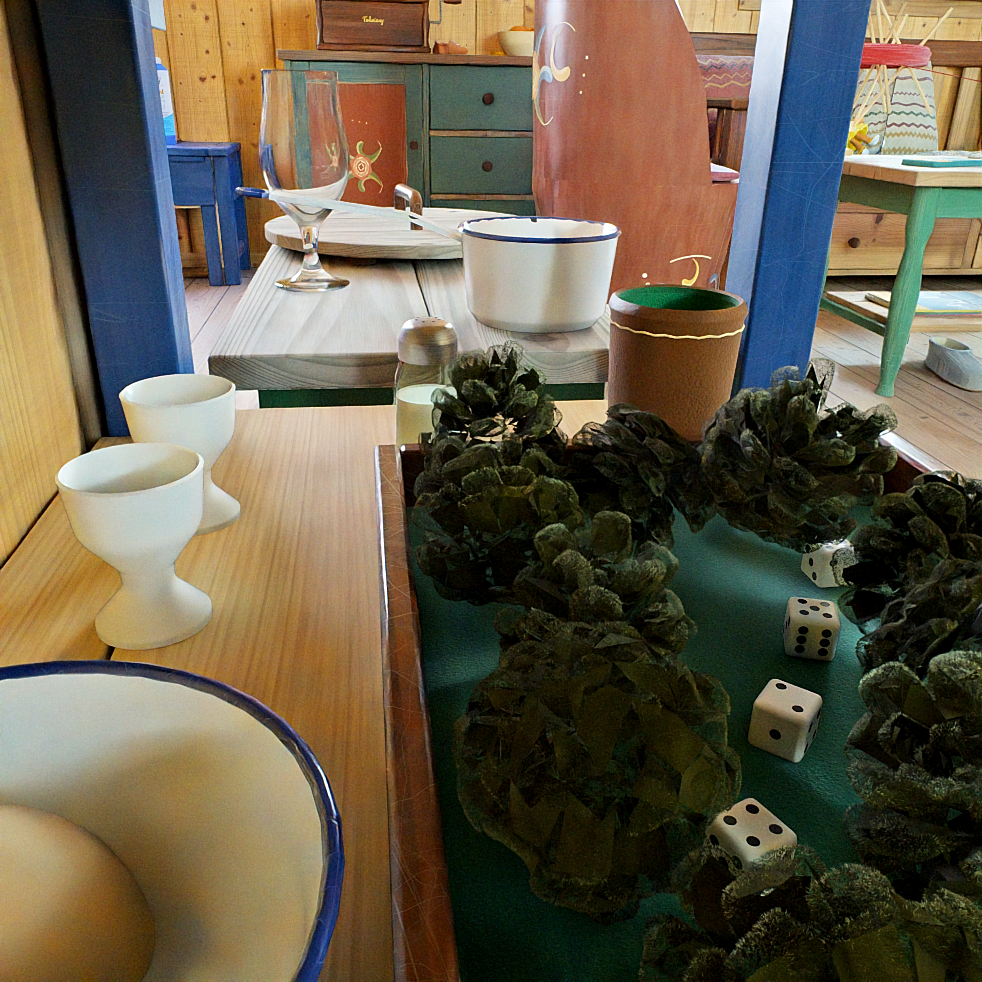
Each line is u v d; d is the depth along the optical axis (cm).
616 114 200.0
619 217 209.8
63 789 21.4
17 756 21.3
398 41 280.3
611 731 17.9
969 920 14.2
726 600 33.1
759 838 20.3
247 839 19.9
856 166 203.5
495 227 73.5
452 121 287.8
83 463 31.8
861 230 287.6
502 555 29.6
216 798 20.7
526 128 291.8
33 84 44.1
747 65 319.0
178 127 318.1
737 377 55.8
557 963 19.1
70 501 29.4
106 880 18.0
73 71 43.5
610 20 192.8
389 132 287.1
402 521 32.6
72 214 46.2
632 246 212.8
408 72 280.1
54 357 45.2
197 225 332.1
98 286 47.8
